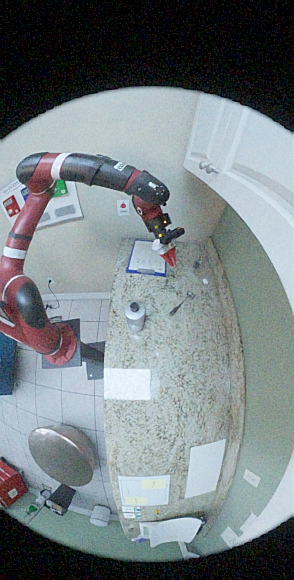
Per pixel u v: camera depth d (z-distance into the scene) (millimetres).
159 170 402
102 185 218
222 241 689
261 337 447
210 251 821
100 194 518
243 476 269
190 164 270
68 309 1598
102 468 978
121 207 618
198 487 367
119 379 567
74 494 631
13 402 1070
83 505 578
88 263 1084
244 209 137
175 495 345
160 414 529
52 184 212
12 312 254
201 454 459
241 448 390
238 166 98
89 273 1217
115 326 643
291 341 295
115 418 506
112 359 592
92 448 991
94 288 1474
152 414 527
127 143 235
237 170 110
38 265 978
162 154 307
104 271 1211
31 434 698
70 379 1330
